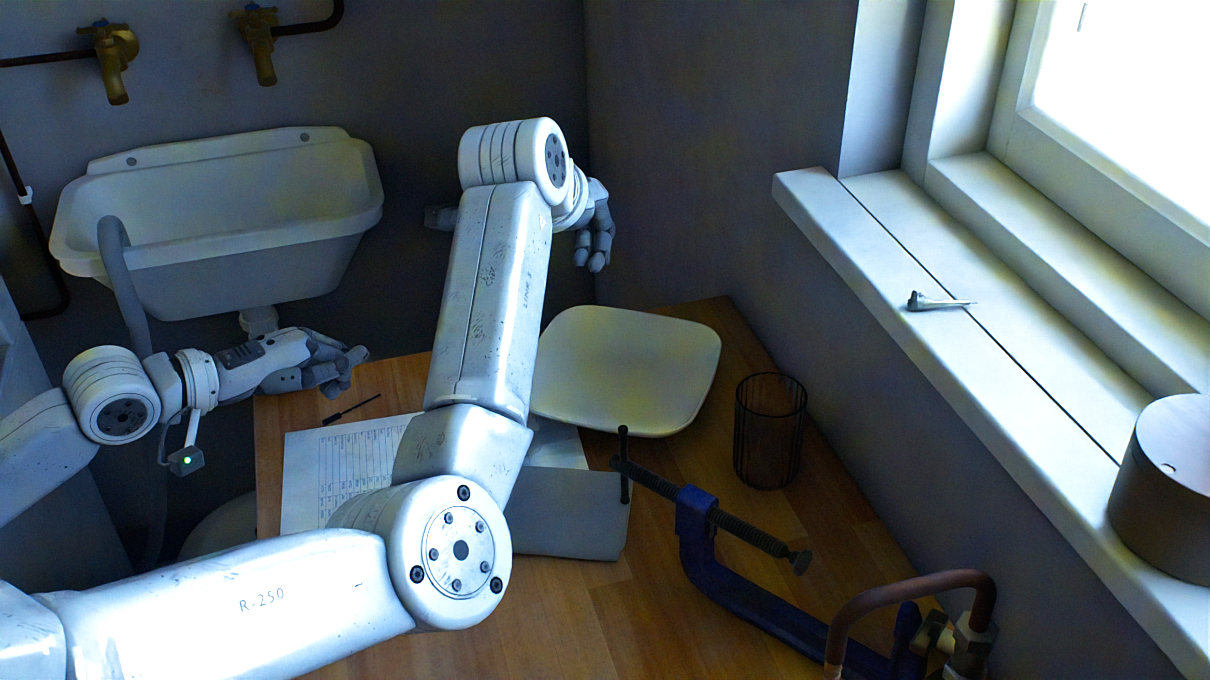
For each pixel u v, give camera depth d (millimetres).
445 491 662
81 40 1548
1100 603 699
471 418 706
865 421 988
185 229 1718
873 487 998
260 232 1501
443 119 1766
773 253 1128
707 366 1137
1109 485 639
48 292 1755
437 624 640
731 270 1267
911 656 793
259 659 559
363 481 1051
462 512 667
